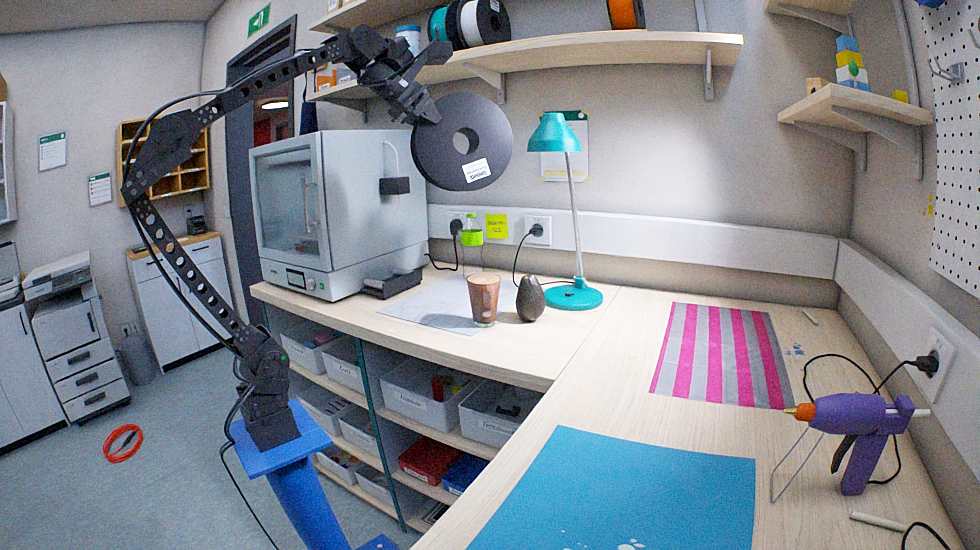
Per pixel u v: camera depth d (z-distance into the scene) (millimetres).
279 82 521
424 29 1248
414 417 973
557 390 622
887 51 366
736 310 871
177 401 1762
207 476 1251
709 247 918
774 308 855
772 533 258
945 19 146
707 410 516
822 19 554
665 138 964
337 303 1036
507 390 1114
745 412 489
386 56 664
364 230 1089
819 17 557
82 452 982
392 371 1054
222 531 971
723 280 966
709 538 286
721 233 893
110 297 1875
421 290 1126
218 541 912
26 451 697
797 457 359
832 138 644
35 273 1021
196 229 2362
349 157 1006
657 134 973
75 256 1423
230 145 2194
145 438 1343
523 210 1169
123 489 924
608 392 603
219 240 2427
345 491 1356
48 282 1040
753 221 888
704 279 995
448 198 1365
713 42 643
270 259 1159
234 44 1972
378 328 879
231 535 969
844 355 562
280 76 519
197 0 1787
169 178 2294
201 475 1243
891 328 388
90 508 692
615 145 1041
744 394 534
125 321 2001
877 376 451
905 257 409
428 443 1236
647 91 954
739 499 327
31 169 1077
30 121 978
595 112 1044
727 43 627
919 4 189
